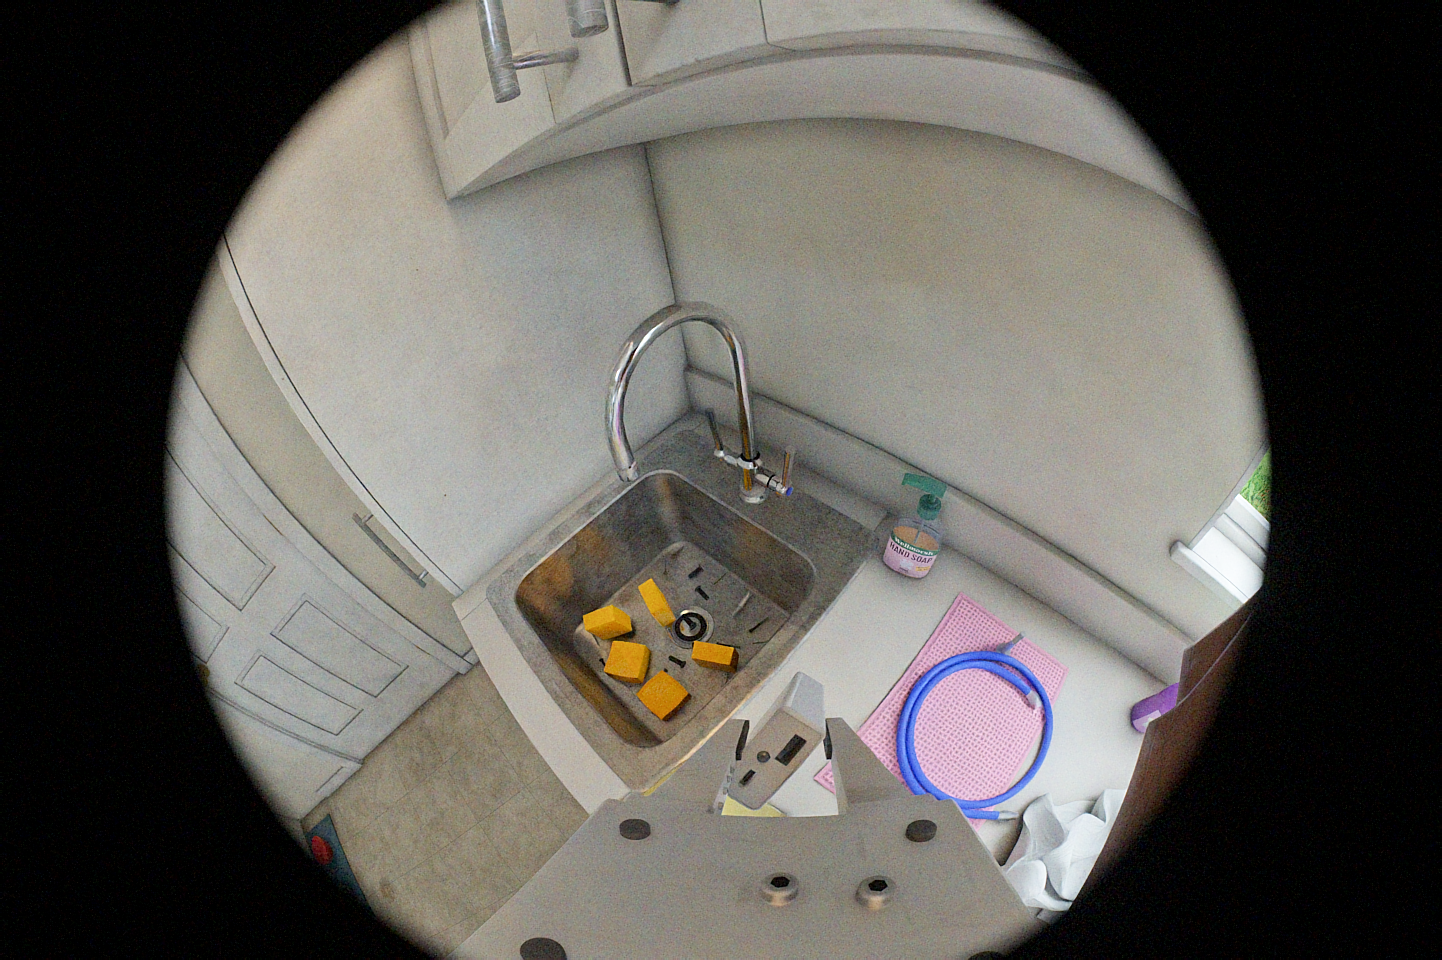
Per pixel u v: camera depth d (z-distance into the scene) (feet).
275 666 2.141
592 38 0.292
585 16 0.167
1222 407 0.469
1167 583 0.866
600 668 2.289
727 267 1.826
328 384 1.036
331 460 1.162
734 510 2.165
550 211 1.442
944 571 1.727
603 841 0.166
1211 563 0.644
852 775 0.302
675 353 2.469
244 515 1.722
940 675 1.359
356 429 1.218
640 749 1.373
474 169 0.763
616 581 2.611
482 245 1.305
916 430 1.654
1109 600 1.123
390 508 1.484
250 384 1.494
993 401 1.272
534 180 1.295
